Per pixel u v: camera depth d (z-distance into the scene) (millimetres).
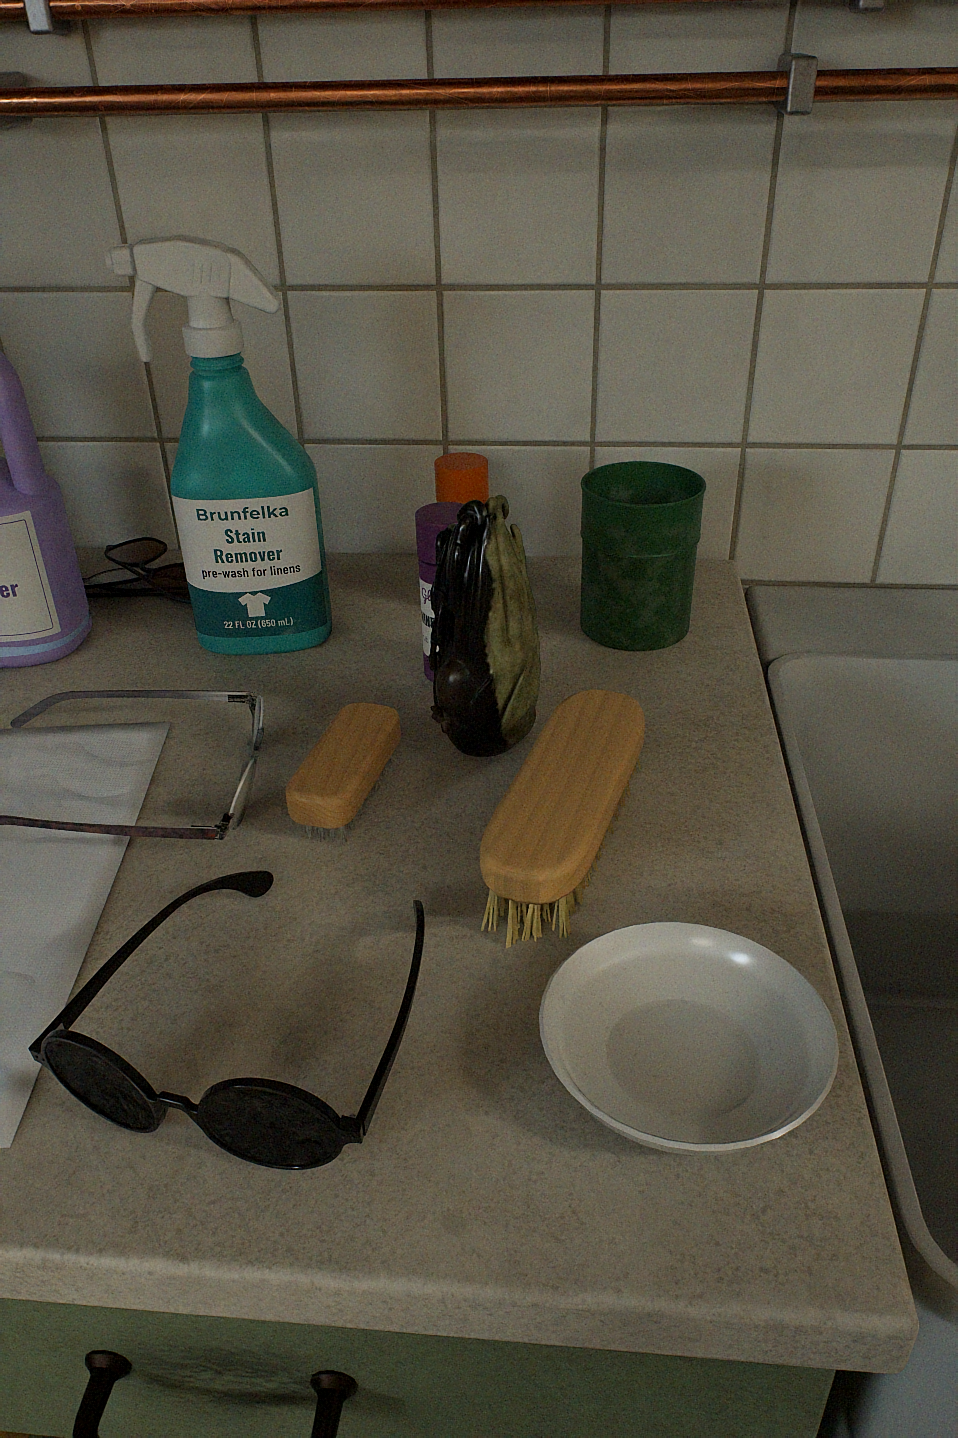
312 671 721
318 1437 429
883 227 721
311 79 707
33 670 731
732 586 813
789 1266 374
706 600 794
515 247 750
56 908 531
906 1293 366
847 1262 375
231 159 737
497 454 830
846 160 703
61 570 716
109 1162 414
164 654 745
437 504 668
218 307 635
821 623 803
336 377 810
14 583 695
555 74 692
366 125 718
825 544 844
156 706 689
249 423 663
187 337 641
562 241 745
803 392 784
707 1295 366
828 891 561
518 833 501
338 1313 383
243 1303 386
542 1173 406
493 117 709
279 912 528
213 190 748
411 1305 376
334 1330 428
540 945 505
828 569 855
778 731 698
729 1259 376
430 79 658
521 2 652
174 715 680
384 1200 398
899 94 637
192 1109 393
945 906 857
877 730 787
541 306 769
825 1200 394
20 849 570
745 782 607
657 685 696
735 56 678
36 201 763
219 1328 436
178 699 696
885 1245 379
